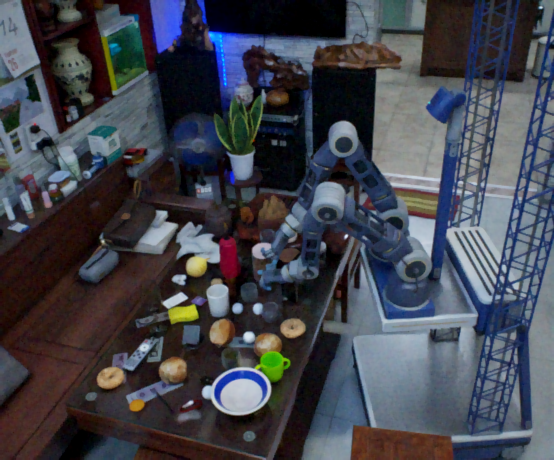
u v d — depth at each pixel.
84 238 2.927
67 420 2.103
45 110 2.851
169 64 3.599
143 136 3.756
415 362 2.519
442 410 2.300
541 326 2.927
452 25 5.769
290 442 2.345
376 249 1.826
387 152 4.658
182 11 3.988
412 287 1.882
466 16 5.684
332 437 2.432
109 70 3.309
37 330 2.493
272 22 3.741
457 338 2.621
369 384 2.428
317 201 1.710
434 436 1.958
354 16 3.646
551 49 5.719
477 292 1.944
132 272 2.811
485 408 2.189
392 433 1.975
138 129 3.687
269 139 3.959
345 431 2.454
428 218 3.814
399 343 2.619
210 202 3.103
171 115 3.837
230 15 3.804
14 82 2.629
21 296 2.544
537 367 2.702
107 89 3.333
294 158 3.995
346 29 3.705
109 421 1.892
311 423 2.496
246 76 4.104
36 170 2.845
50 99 2.862
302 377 2.509
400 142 4.803
